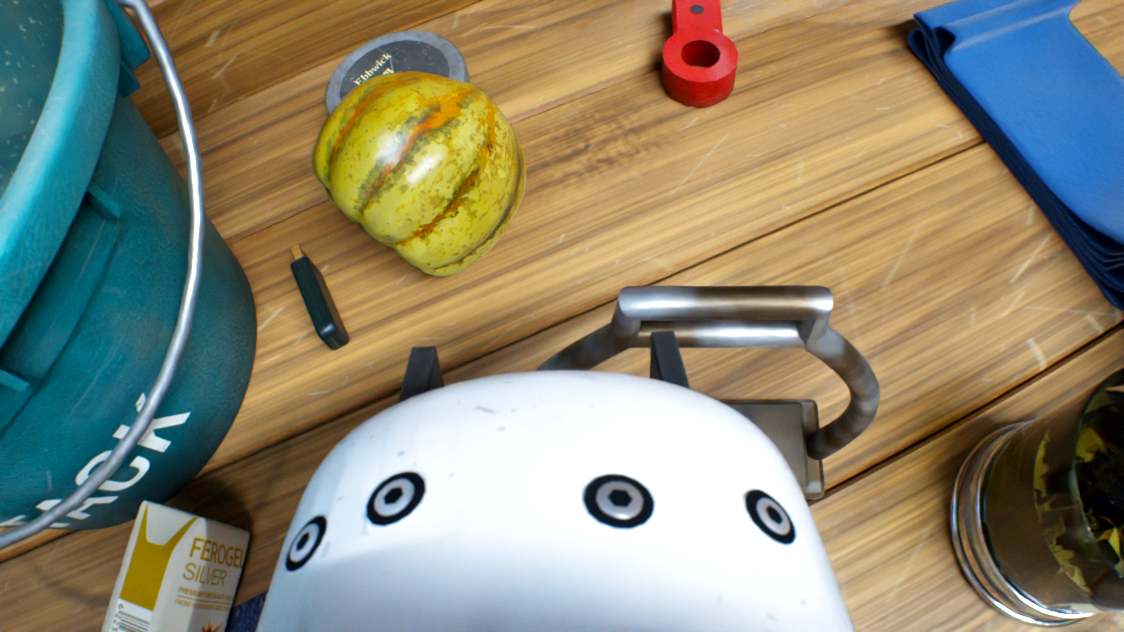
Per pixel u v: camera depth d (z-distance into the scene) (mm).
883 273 324
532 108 383
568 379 89
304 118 397
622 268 337
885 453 289
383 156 265
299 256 337
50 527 266
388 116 267
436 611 60
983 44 355
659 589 62
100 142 181
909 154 350
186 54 363
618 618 59
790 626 63
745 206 345
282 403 324
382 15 401
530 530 67
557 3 417
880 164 349
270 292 350
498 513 69
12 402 180
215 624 265
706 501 73
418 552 67
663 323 173
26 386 175
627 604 60
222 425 309
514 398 85
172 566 248
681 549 67
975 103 345
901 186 342
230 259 322
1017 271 317
